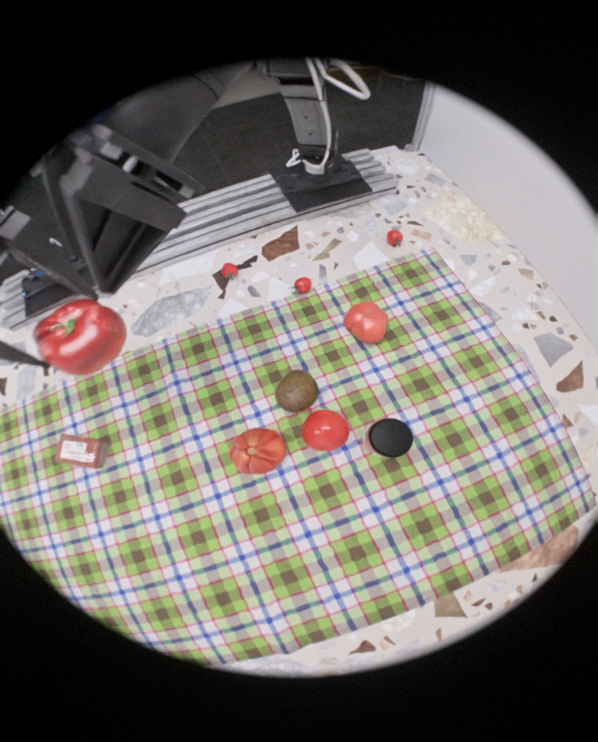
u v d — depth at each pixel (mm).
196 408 551
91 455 503
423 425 515
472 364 545
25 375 601
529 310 574
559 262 539
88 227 164
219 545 471
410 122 1895
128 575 459
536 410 508
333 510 480
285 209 647
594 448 475
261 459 450
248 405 547
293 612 430
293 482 498
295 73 311
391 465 497
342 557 454
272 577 450
